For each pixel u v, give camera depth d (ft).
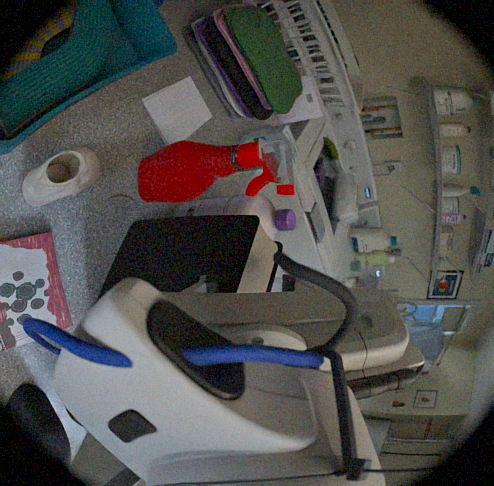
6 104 0.606
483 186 4.025
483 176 3.789
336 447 0.180
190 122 1.644
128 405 0.188
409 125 4.168
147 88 1.355
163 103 1.446
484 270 5.346
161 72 1.424
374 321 0.486
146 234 1.198
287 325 0.509
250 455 0.171
